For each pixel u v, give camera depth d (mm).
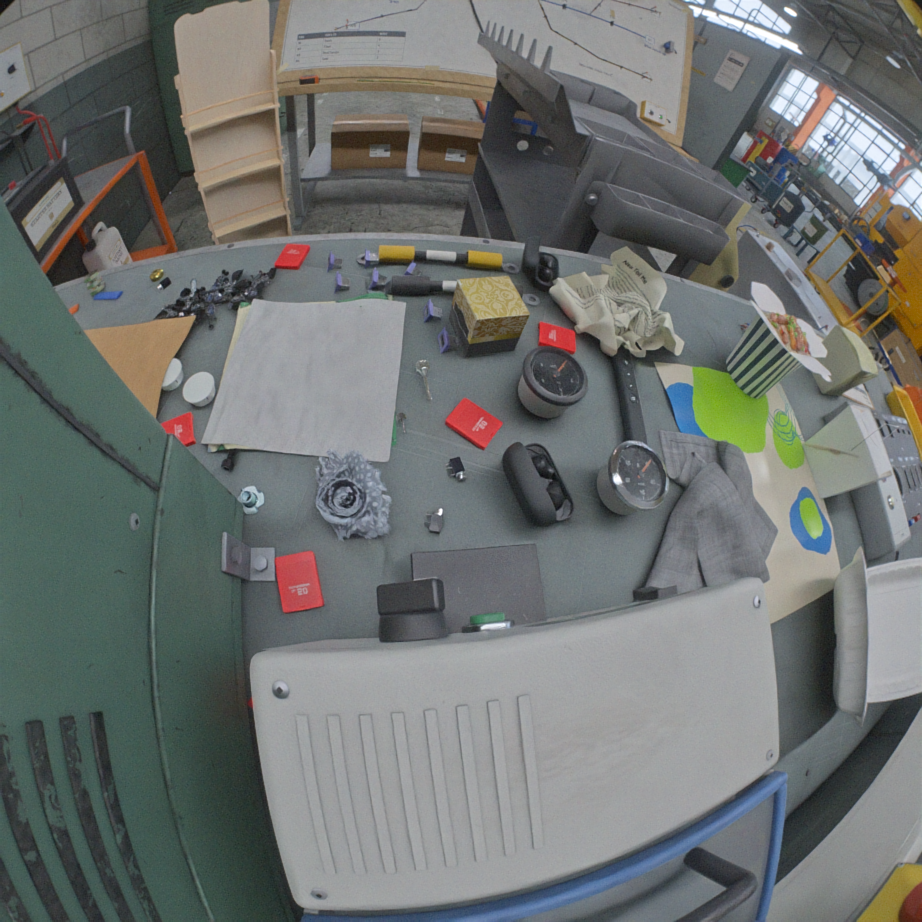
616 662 121
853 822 118
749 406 412
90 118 693
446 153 1523
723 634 131
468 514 296
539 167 920
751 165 3567
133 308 311
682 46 950
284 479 279
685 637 128
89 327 292
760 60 1355
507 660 116
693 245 509
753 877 57
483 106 2550
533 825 93
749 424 400
